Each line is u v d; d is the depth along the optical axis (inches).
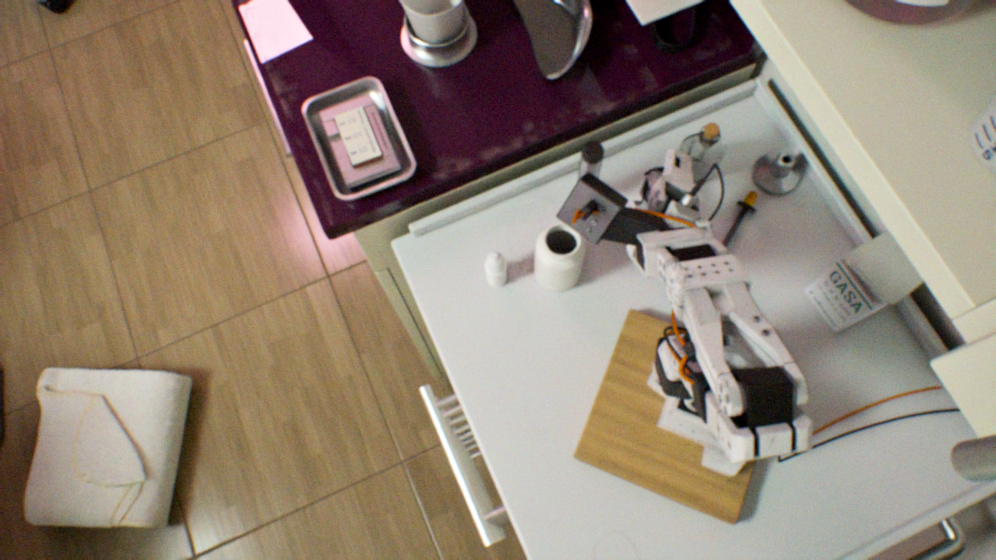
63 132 71.75
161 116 72.02
